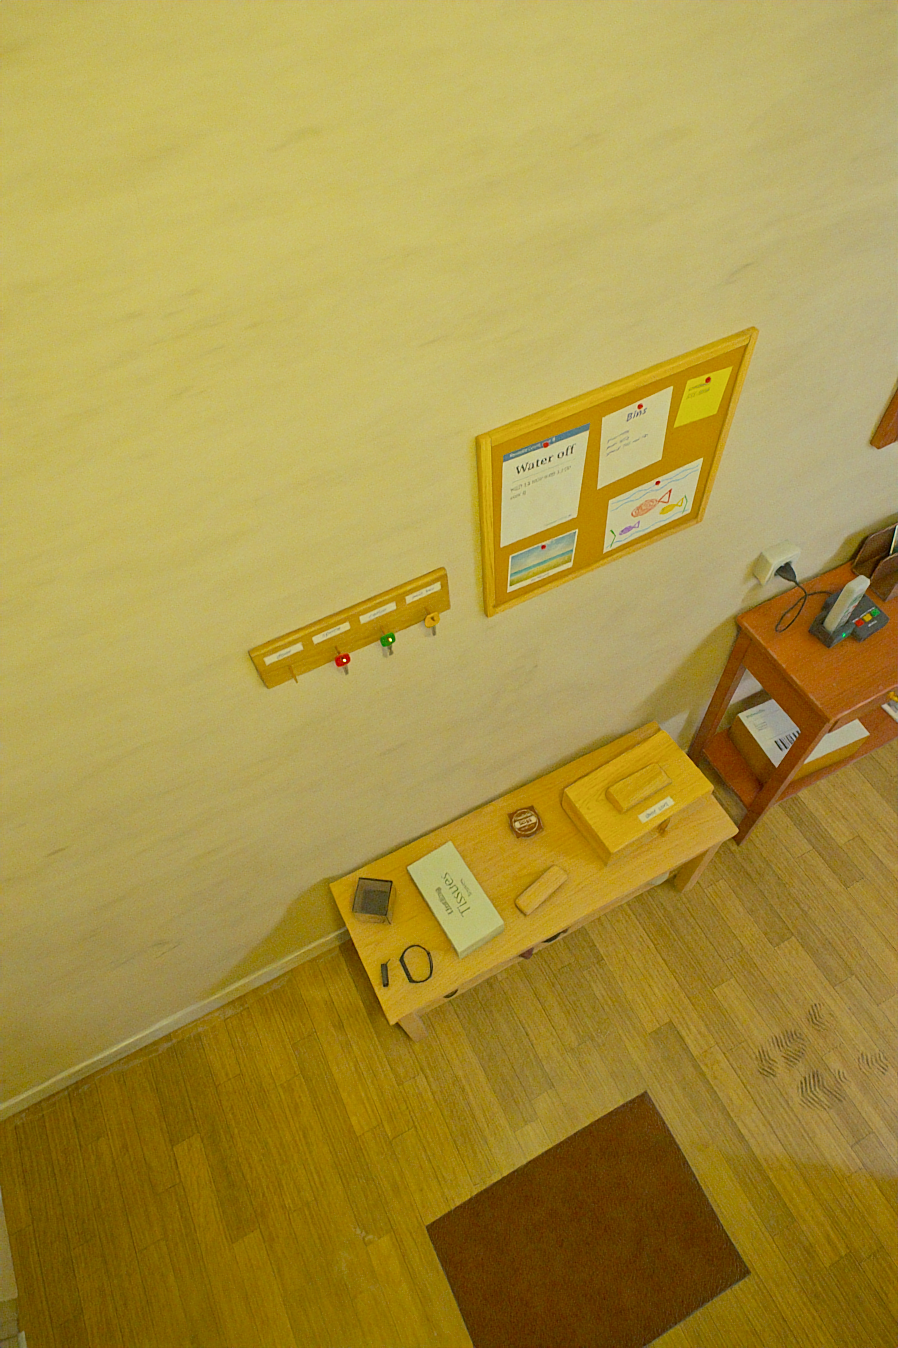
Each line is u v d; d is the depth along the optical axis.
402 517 1.000
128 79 0.539
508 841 1.820
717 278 0.940
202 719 1.126
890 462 1.525
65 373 0.669
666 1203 1.813
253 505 0.873
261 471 0.843
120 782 1.149
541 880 1.727
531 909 1.697
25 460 0.711
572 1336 1.697
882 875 2.193
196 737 1.152
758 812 2.056
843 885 2.184
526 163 0.719
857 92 0.830
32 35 0.500
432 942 1.709
